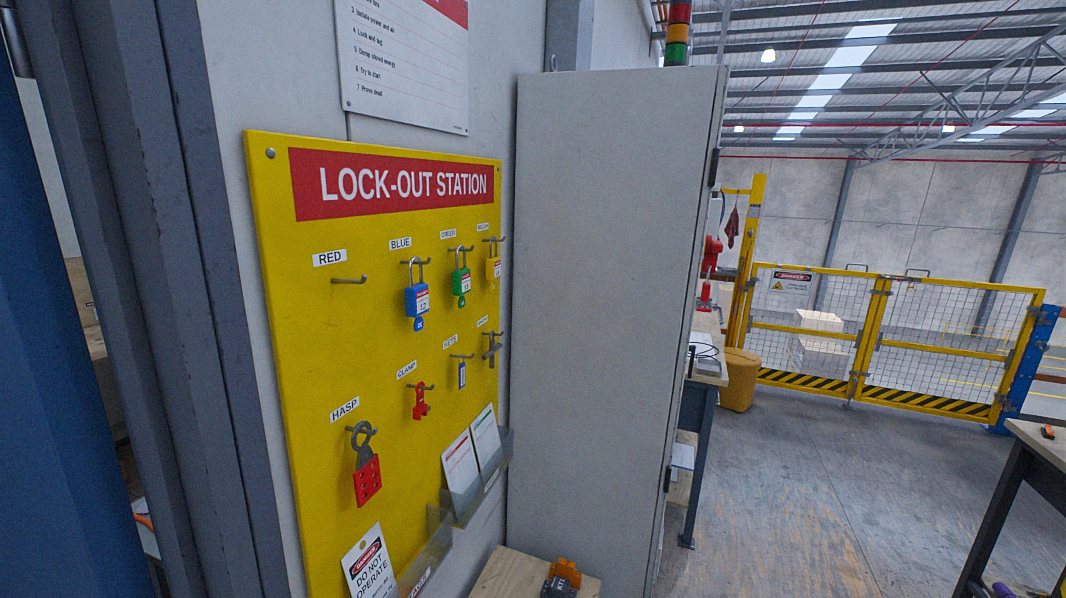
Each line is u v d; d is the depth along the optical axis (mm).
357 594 599
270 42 408
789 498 2383
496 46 831
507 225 993
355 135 523
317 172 462
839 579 1900
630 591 1138
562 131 902
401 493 699
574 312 995
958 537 2158
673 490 2093
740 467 2629
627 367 983
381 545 648
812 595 1821
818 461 2716
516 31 905
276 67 417
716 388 1810
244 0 381
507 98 906
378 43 533
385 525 668
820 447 2863
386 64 551
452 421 835
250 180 400
